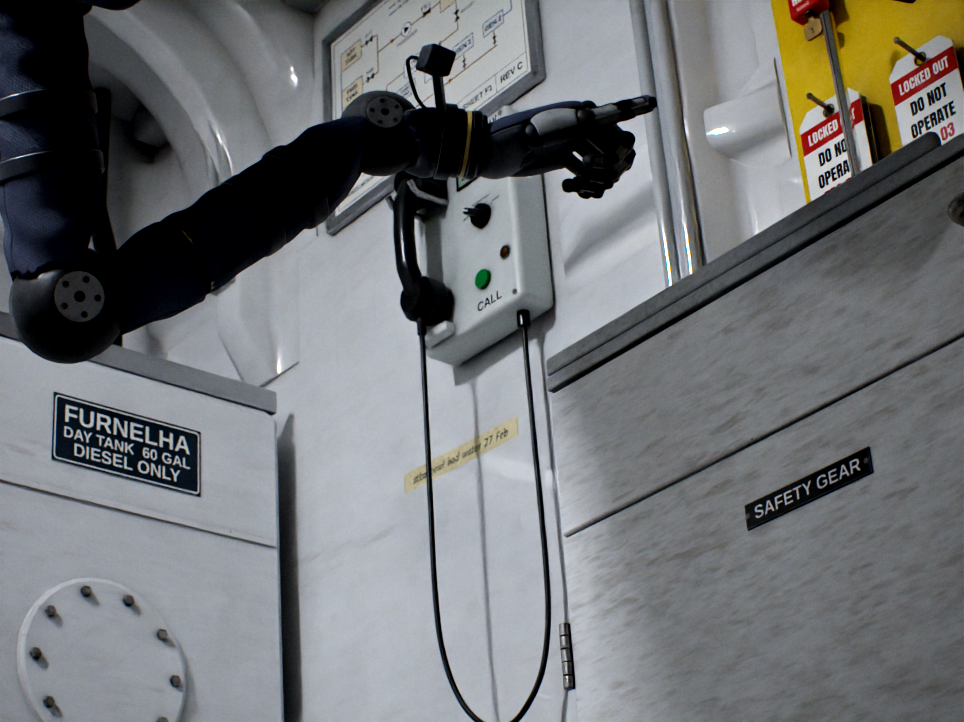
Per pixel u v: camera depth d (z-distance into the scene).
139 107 2.949
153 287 1.538
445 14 2.421
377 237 2.422
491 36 2.328
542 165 1.709
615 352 1.449
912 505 1.189
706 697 1.284
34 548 2.119
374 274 2.406
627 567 1.377
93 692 2.083
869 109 1.796
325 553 2.335
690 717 1.290
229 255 1.574
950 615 1.144
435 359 2.195
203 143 2.661
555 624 1.977
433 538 2.037
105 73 2.865
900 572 1.183
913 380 1.214
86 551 2.163
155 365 2.339
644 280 2.006
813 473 1.259
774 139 1.898
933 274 1.223
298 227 1.611
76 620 2.107
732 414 1.334
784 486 1.277
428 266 2.228
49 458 2.181
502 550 2.074
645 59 1.980
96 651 2.108
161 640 2.170
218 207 1.576
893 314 1.242
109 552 2.183
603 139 1.694
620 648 1.361
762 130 1.903
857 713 1.180
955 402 1.183
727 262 1.377
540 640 1.989
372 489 2.292
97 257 1.532
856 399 1.248
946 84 1.701
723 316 1.366
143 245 1.542
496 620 2.052
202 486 2.307
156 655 2.157
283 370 2.510
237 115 2.664
